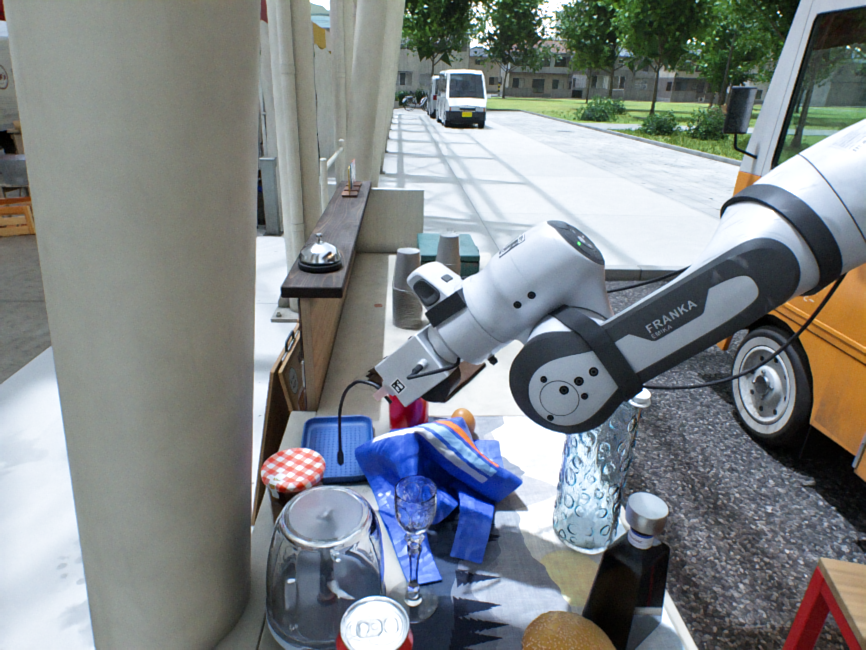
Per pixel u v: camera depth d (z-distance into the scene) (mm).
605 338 477
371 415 1043
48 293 440
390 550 745
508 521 799
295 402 1827
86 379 450
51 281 429
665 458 2443
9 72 8856
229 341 487
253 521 1983
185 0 361
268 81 5534
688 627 1673
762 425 2506
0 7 4908
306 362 1010
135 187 391
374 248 2021
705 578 1846
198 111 393
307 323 980
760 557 1936
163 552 526
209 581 571
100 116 369
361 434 979
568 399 490
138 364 444
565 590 693
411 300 1384
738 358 2681
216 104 401
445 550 746
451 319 604
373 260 1939
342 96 6017
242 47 409
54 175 389
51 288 432
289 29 2987
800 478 2342
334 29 5858
